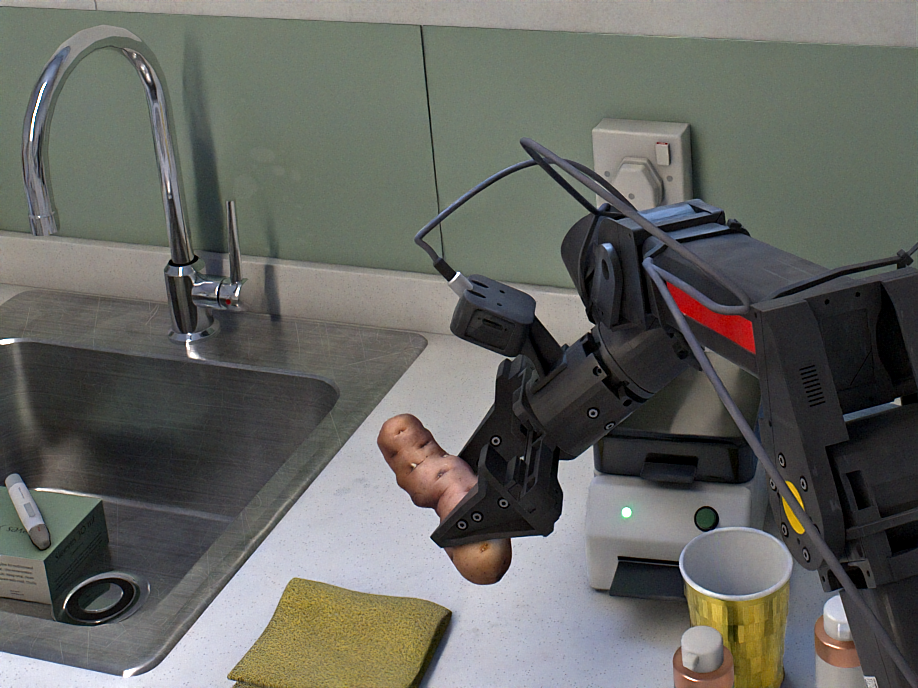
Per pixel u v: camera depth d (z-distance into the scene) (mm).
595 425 970
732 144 1419
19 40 1651
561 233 1506
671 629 1130
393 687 1061
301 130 1569
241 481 1567
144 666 1122
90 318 1649
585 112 1458
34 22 1638
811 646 1103
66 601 1471
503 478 935
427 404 1447
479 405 1439
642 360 956
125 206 1673
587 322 1512
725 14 1388
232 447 1560
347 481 1335
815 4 1358
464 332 962
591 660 1104
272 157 1591
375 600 1151
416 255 1569
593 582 1169
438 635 1133
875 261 742
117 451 1611
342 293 1597
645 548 1149
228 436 1559
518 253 1529
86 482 1635
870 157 1380
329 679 1077
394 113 1527
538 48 1454
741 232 872
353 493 1317
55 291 1714
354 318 1602
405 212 1558
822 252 1423
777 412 699
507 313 964
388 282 1574
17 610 1463
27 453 1641
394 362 1519
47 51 1644
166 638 1148
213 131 1605
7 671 1130
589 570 1168
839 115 1377
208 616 1175
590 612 1153
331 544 1251
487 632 1139
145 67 1495
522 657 1111
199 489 1587
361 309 1596
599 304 948
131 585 1488
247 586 1207
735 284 737
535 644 1123
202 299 1566
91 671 1125
